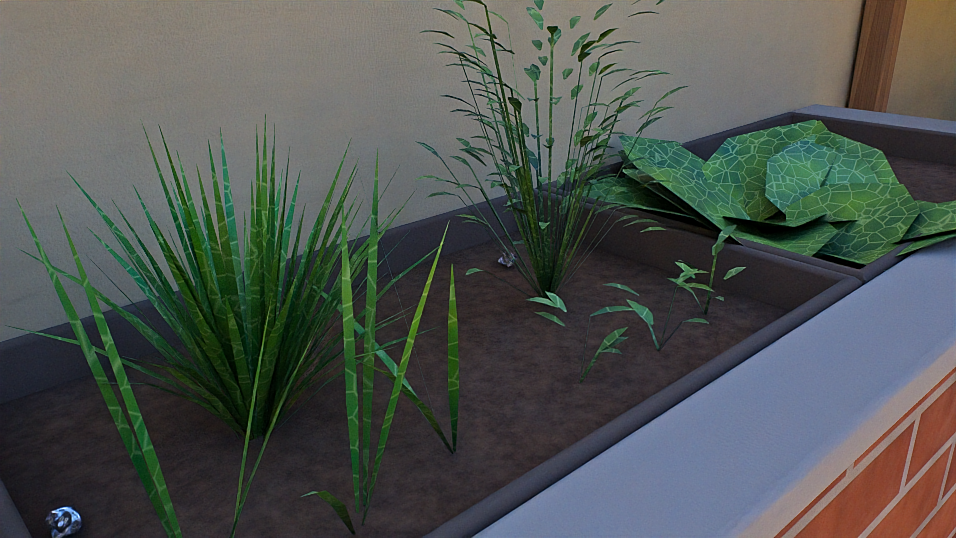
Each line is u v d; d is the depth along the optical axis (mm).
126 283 557
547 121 808
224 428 475
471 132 741
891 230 668
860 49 1233
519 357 550
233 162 586
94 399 509
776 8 1053
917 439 519
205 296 457
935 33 1455
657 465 371
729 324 591
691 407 417
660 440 389
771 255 618
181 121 552
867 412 412
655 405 421
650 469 368
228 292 414
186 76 546
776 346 478
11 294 509
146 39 521
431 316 614
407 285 672
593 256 727
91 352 322
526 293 594
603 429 399
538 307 626
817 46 1161
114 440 466
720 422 403
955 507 664
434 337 581
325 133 633
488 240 773
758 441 387
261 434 467
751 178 842
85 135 512
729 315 606
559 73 801
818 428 397
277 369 457
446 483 421
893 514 530
